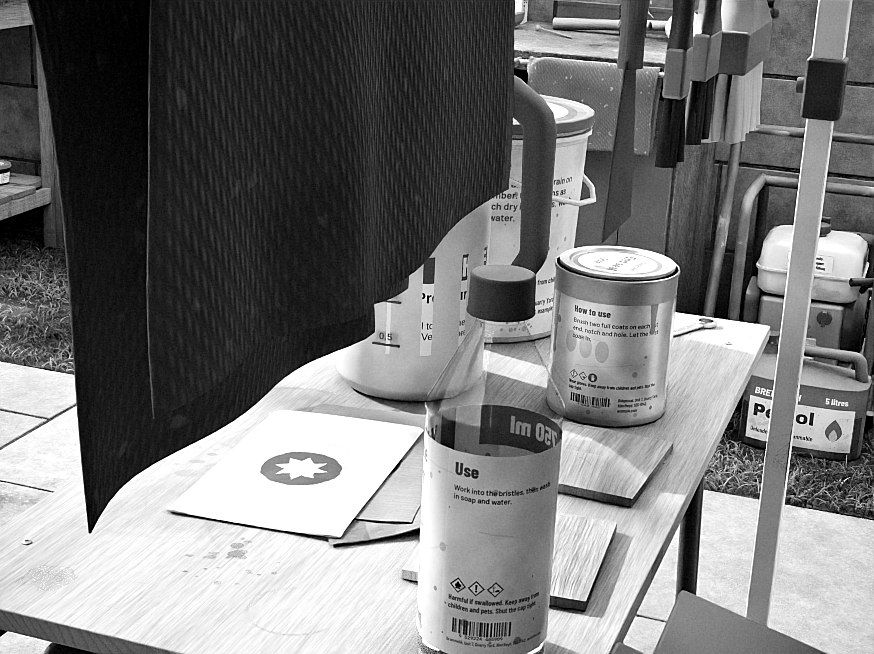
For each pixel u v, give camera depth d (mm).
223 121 397
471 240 1209
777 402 1539
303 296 458
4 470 2798
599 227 3246
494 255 1363
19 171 4390
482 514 787
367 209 483
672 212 3201
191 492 1043
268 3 412
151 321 378
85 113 398
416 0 510
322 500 1036
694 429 1209
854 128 3523
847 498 2804
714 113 1233
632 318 1174
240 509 1021
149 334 378
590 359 1190
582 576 932
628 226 3222
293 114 435
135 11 415
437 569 811
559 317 1206
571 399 1209
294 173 442
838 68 1417
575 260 1213
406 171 530
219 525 1002
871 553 2622
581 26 3521
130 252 432
